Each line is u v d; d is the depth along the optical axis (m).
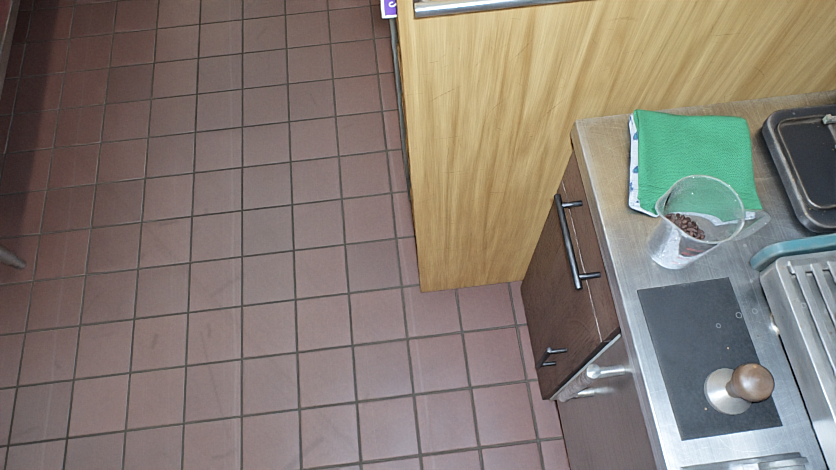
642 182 0.873
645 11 0.817
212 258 1.850
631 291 0.837
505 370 1.690
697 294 0.829
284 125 2.040
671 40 0.878
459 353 1.713
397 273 1.815
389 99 2.073
